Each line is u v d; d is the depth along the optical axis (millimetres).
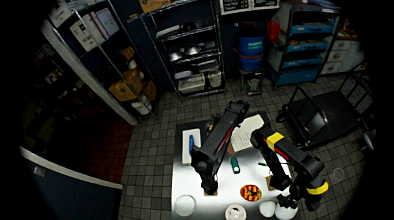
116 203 1472
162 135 2095
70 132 2924
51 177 786
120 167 1900
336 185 1005
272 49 1825
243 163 738
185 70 2013
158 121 2308
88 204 1076
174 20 1643
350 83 1700
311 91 1866
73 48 1198
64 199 835
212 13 1544
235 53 2100
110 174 1856
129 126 2423
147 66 2248
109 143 2282
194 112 2228
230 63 2264
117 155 2062
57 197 773
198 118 2127
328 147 1292
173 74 2429
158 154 1894
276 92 2049
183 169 808
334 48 1427
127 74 1838
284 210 398
